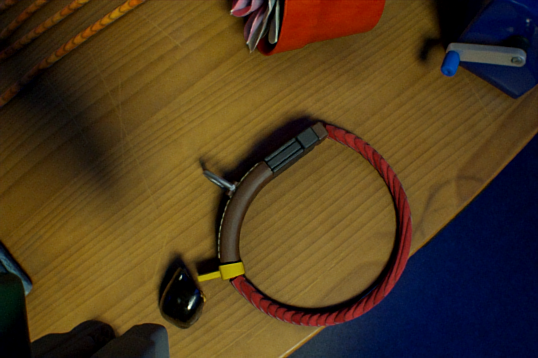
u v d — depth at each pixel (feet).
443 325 3.433
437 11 1.122
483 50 0.886
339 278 0.960
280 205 0.996
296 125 1.039
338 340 3.415
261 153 1.023
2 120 1.045
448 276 3.527
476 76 1.077
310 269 0.964
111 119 1.042
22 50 1.093
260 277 0.960
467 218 3.640
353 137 0.978
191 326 0.935
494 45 0.926
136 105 1.050
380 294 0.921
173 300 0.865
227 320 0.939
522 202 3.673
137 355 0.366
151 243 0.976
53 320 0.932
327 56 1.082
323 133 0.944
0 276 0.199
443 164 1.020
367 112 1.048
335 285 0.957
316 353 3.392
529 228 3.617
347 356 3.385
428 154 1.025
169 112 1.046
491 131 1.041
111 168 1.014
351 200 0.999
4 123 1.042
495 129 1.043
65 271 0.959
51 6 1.126
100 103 1.052
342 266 0.966
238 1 0.908
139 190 1.003
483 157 1.025
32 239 0.974
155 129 1.036
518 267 3.537
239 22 1.104
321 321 0.908
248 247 0.975
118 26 1.104
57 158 1.020
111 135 1.033
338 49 1.087
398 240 0.962
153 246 0.974
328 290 0.954
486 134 1.039
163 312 0.884
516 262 3.547
